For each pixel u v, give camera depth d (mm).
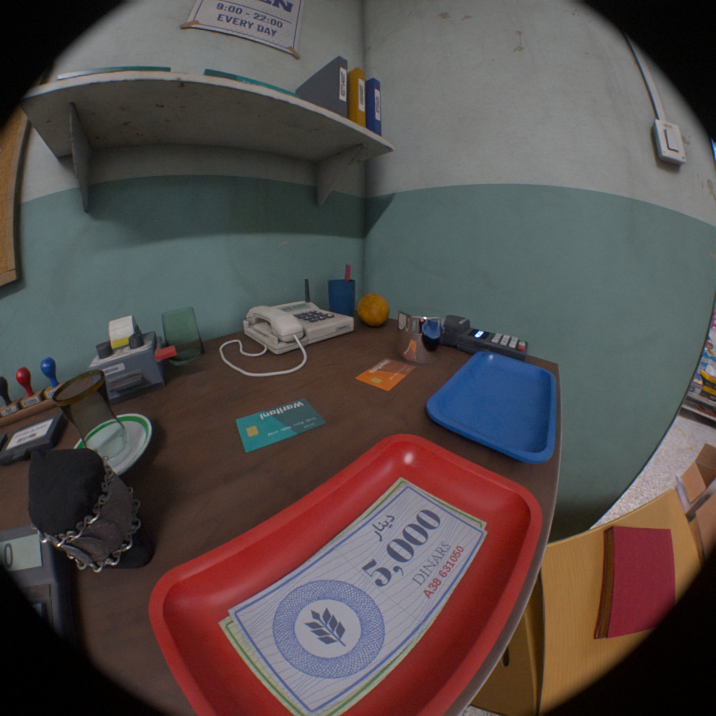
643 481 509
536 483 134
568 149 244
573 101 172
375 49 399
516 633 121
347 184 612
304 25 263
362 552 98
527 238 393
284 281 570
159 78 100
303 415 236
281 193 484
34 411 132
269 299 554
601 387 332
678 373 171
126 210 258
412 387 290
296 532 108
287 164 464
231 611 58
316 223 584
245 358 371
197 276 410
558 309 385
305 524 113
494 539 98
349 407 252
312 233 586
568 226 316
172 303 386
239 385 289
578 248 315
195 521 110
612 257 262
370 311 505
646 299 221
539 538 91
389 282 710
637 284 232
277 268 545
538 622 112
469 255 508
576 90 149
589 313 332
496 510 116
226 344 431
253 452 182
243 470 162
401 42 337
